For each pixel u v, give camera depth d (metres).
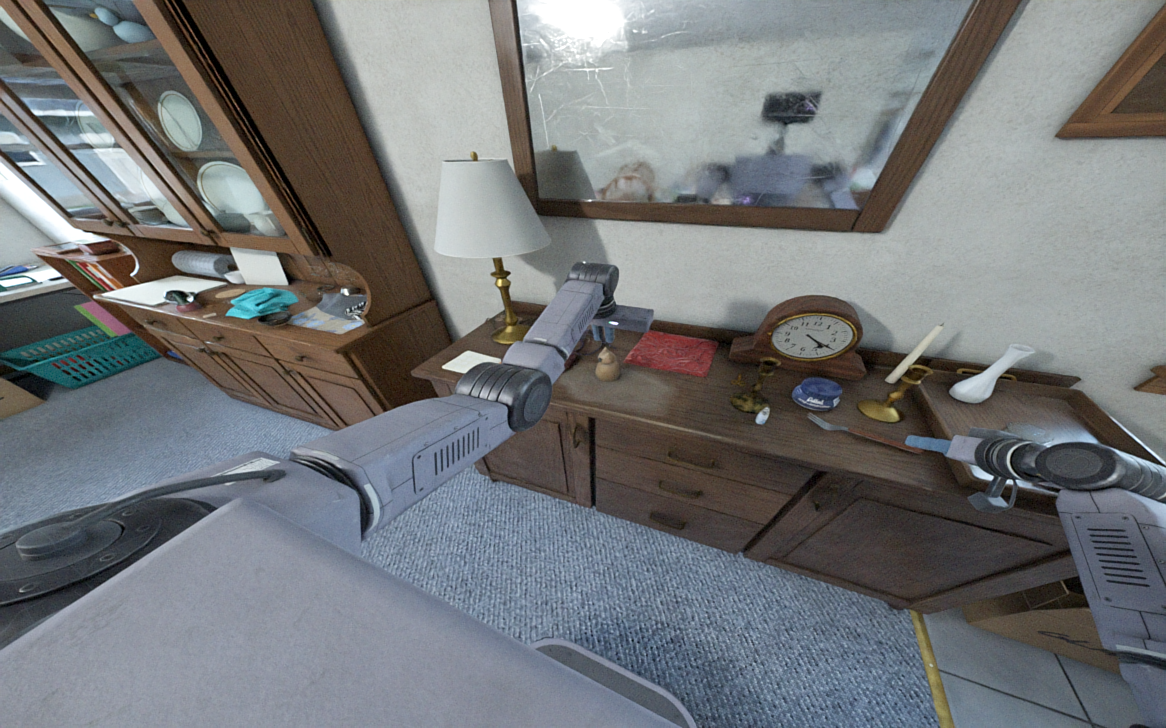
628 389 0.893
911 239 0.767
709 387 0.892
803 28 0.601
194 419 1.952
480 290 1.330
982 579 0.804
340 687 0.082
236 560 0.107
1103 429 0.723
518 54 0.756
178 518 0.175
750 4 0.602
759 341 0.907
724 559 1.252
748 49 0.640
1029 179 0.644
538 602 1.152
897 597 0.990
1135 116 0.546
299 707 0.079
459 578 1.220
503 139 0.912
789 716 0.916
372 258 1.145
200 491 0.205
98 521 0.157
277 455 1.715
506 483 1.546
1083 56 0.535
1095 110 0.555
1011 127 0.608
